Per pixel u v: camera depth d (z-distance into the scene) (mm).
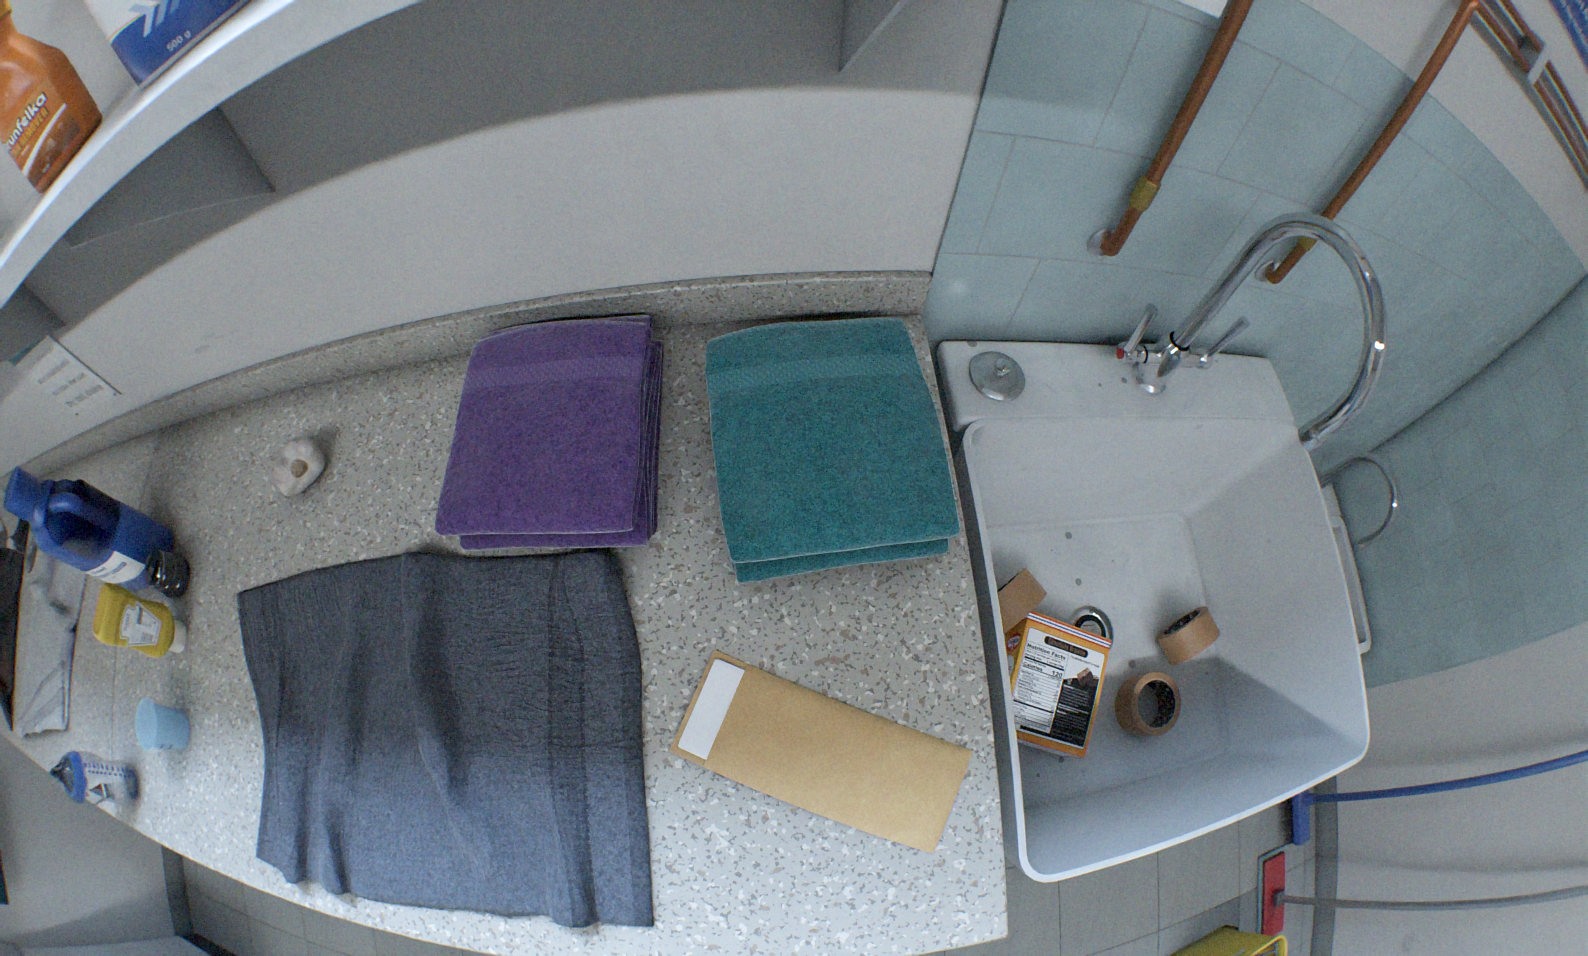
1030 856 538
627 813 443
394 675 476
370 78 284
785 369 507
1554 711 410
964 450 619
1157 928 1120
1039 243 527
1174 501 881
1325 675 588
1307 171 375
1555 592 455
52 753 372
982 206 484
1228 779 621
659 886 428
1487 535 676
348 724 438
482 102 338
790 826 449
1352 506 1152
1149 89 339
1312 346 666
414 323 552
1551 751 391
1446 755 737
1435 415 823
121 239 285
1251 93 314
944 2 299
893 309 614
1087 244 523
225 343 495
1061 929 1141
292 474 509
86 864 592
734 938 413
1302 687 631
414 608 475
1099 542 911
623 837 436
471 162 389
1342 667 557
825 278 566
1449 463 792
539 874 420
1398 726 929
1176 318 634
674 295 568
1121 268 555
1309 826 1089
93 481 552
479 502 460
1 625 410
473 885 411
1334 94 279
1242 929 1087
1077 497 835
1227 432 667
